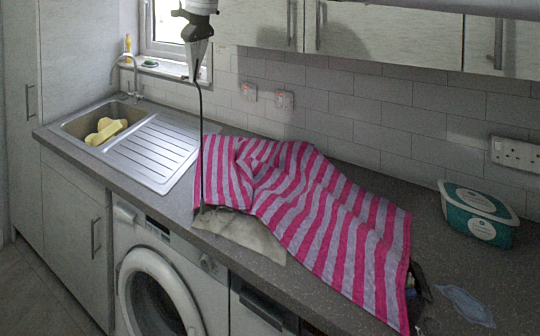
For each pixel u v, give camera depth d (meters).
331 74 1.066
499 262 0.656
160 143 1.189
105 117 1.493
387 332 0.524
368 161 1.005
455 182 0.814
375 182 0.932
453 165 0.868
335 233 0.690
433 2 0.283
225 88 1.350
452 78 0.862
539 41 0.553
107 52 1.723
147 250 0.935
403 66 0.933
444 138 0.879
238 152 1.082
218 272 0.775
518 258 0.665
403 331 0.515
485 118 0.822
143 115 1.515
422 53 0.661
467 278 0.621
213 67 1.386
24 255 1.533
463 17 0.624
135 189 0.909
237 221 0.779
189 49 0.644
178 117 1.428
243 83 1.278
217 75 1.374
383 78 0.968
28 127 1.408
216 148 1.135
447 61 0.635
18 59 1.447
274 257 0.672
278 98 1.182
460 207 0.729
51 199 1.292
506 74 0.581
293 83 1.154
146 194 0.886
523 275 0.626
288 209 0.787
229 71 1.332
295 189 0.895
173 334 0.970
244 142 1.134
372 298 0.567
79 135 1.442
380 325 0.535
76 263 1.181
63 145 1.174
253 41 0.918
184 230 0.759
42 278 1.409
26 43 1.383
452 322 0.539
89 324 1.212
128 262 0.950
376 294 0.567
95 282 1.100
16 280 1.400
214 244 0.709
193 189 0.902
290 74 1.160
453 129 0.865
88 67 1.593
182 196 0.876
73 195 1.173
